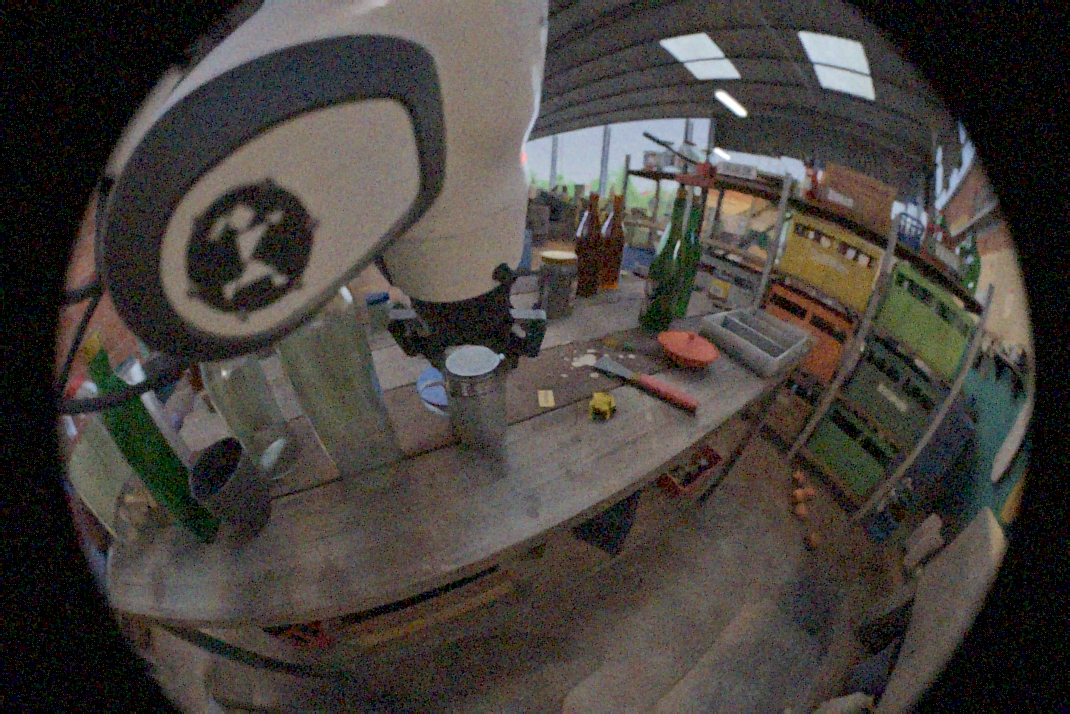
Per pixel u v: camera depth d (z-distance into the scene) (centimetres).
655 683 58.2
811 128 532.9
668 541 103.8
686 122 1029.8
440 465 31.1
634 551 101.0
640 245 582.1
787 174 88.8
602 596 86.5
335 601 17.0
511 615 64.2
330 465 29.0
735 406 42.2
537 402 41.1
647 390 43.8
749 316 68.0
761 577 84.5
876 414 82.8
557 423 37.8
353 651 45.7
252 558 16.9
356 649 46.5
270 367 44.5
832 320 98.5
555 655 68.9
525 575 72.7
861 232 78.2
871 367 82.8
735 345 54.2
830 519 99.6
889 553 68.3
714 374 49.8
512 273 14.4
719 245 147.8
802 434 123.7
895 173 306.1
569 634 75.1
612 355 52.8
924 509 77.0
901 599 30.0
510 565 75.0
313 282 5.7
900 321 62.9
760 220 939.8
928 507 74.0
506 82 6.0
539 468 31.8
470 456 32.5
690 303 82.6
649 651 68.3
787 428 137.3
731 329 64.4
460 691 55.7
